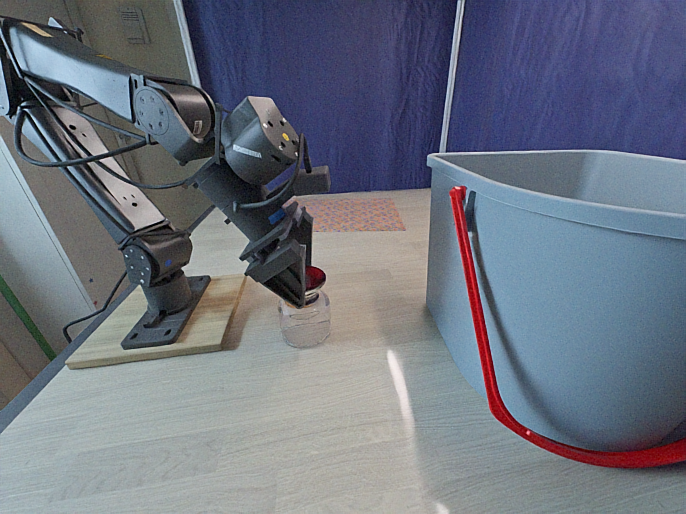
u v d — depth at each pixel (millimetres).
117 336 430
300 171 341
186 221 1584
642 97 514
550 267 229
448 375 376
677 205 345
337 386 364
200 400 349
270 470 279
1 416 337
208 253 725
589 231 201
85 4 1132
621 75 542
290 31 977
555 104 693
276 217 343
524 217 234
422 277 603
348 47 1022
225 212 332
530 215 229
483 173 451
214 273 632
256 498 258
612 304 210
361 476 273
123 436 311
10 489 268
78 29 351
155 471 279
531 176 458
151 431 315
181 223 1584
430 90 1131
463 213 294
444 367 388
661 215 169
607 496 256
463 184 302
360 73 1068
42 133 353
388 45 1041
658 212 171
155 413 334
